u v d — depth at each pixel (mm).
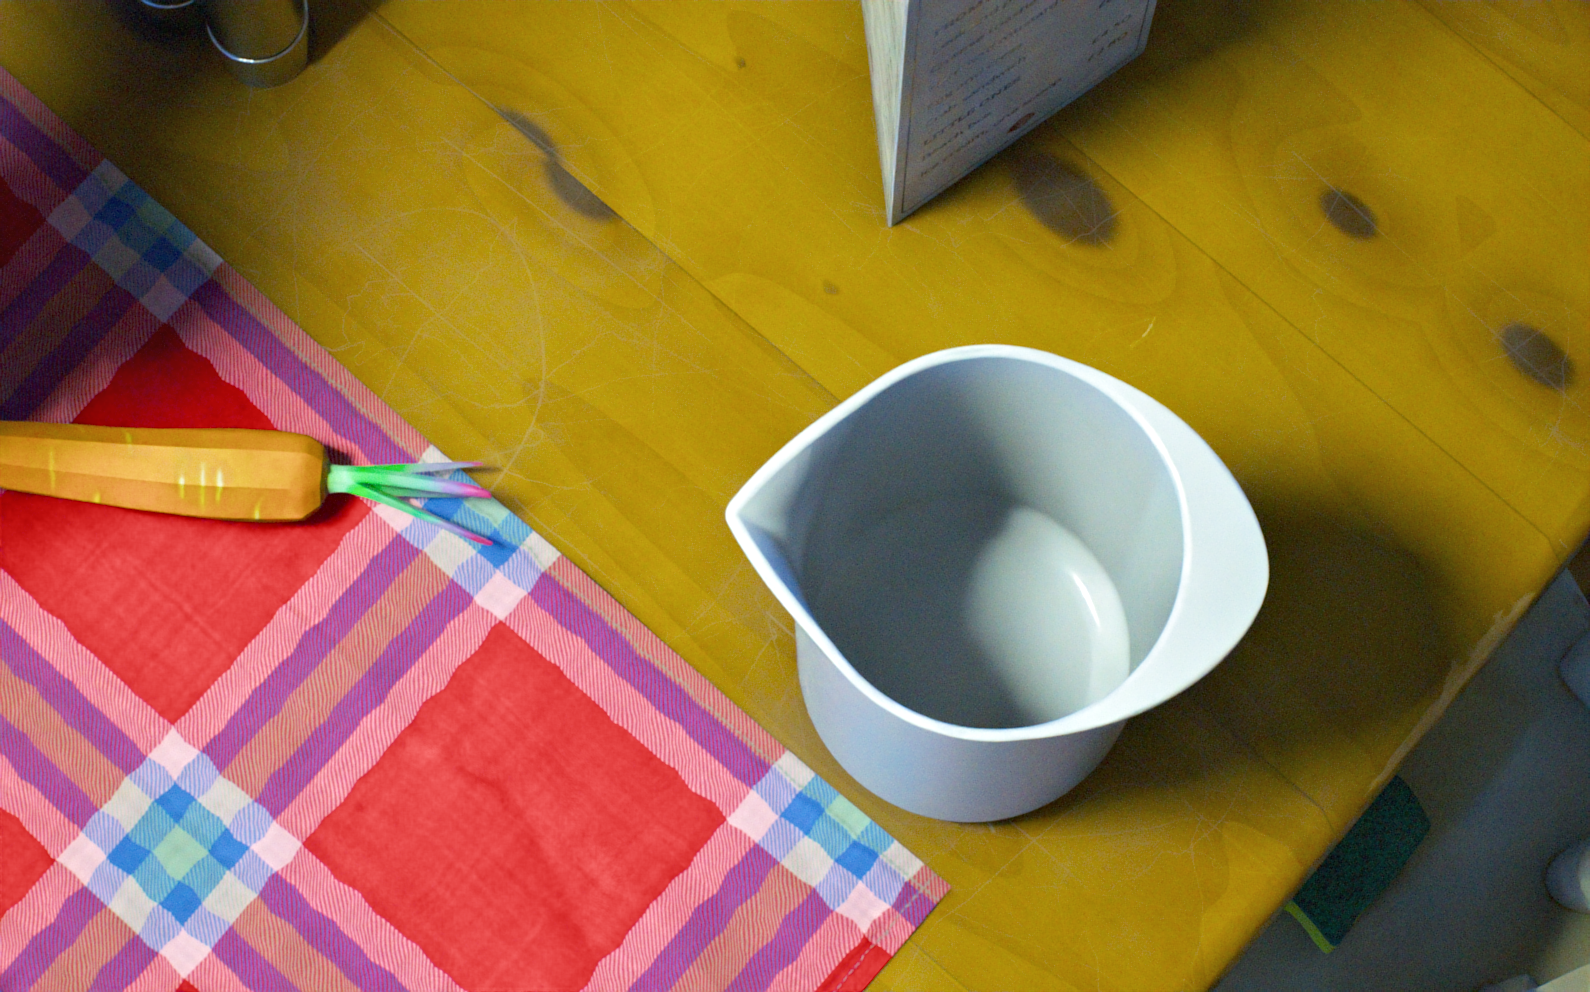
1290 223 1171
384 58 1188
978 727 1125
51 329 1164
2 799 1128
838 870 1121
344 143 1181
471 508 1149
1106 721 964
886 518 1133
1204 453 982
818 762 1130
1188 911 1118
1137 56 1186
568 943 1116
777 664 1138
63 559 1147
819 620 1129
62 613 1142
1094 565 1131
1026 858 1122
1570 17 1188
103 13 1193
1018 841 1124
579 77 1186
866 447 1033
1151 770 1129
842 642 1132
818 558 1081
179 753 1131
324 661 1137
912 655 1131
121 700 1135
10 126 1183
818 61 1186
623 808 1126
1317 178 1175
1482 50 1185
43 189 1177
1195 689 1135
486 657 1137
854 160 1178
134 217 1174
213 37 1163
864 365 1161
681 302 1167
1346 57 1185
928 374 996
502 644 1138
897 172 1122
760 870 1121
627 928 1117
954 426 1055
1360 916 1427
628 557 1147
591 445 1155
